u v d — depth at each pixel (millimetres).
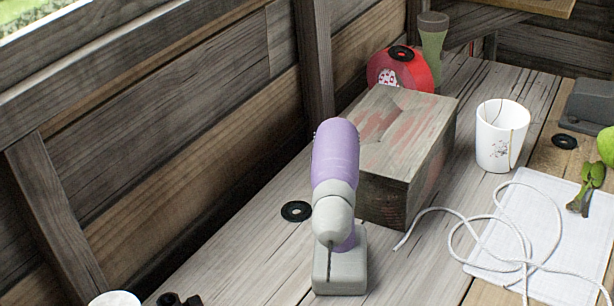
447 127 851
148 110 707
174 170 780
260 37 868
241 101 881
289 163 952
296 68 979
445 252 741
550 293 649
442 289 688
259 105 916
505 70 1152
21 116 497
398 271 723
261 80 913
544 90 1068
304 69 983
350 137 646
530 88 1080
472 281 705
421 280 705
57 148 596
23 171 515
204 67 775
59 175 611
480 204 812
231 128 868
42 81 507
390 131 822
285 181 911
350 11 1107
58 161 603
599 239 711
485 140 836
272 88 933
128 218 727
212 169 861
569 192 801
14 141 497
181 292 732
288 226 821
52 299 646
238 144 901
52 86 518
